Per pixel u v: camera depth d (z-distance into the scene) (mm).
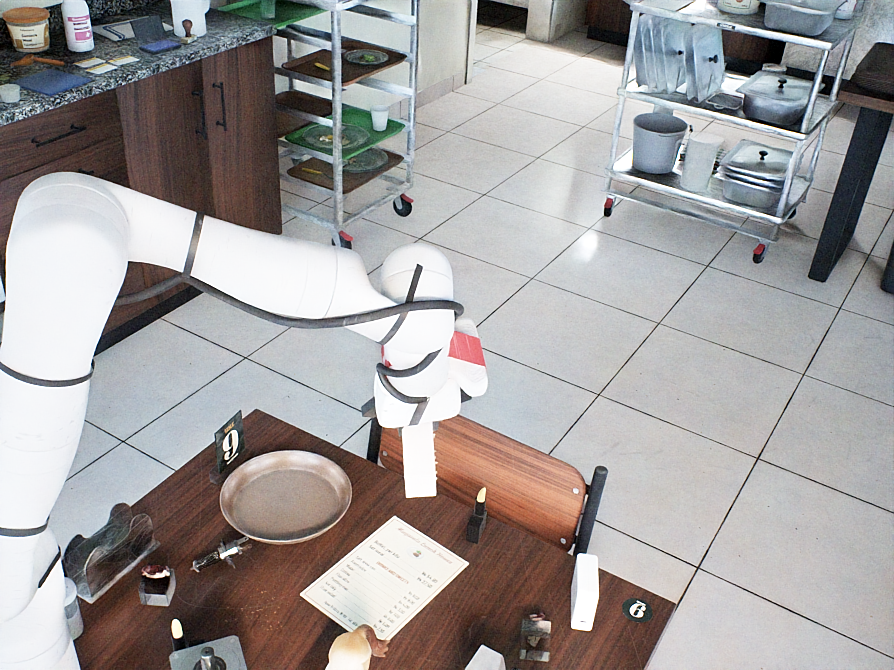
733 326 3392
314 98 3952
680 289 3591
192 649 1162
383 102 4747
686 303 3508
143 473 2619
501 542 1457
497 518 1611
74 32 2778
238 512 1475
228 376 3005
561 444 2806
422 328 858
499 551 1441
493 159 4525
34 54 2778
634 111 5155
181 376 2993
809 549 2499
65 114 2576
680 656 2197
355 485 1546
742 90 3560
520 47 6013
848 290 3645
